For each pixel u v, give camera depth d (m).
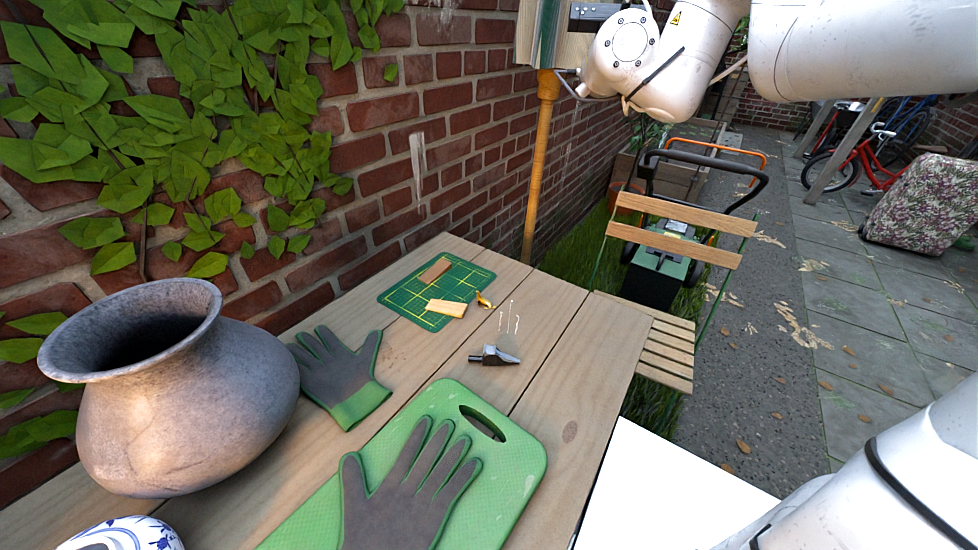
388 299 0.744
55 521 0.409
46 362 0.315
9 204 0.390
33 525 0.405
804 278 2.197
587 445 0.514
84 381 0.305
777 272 2.242
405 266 0.845
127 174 0.455
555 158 1.740
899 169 4.119
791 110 5.235
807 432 1.356
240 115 0.537
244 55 0.514
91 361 0.356
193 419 0.363
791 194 3.317
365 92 0.713
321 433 0.508
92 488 0.438
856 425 1.388
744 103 5.493
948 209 2.274
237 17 0.491
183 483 0.367
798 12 0.252
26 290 0.425
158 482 0.356
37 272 0.425
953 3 0.178
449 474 0.437
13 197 0.391
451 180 1.074
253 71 0.529
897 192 2.441
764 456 1.271
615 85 0.424
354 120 0.712
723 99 5.055
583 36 0.762
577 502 0.453
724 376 1.553
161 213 0.502
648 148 3.152
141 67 0.436
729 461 1.250
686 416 1.385
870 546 0.175
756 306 1.956
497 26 0.982
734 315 1.886
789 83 0.271
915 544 0.162
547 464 0.470
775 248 2.484
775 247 2.498
